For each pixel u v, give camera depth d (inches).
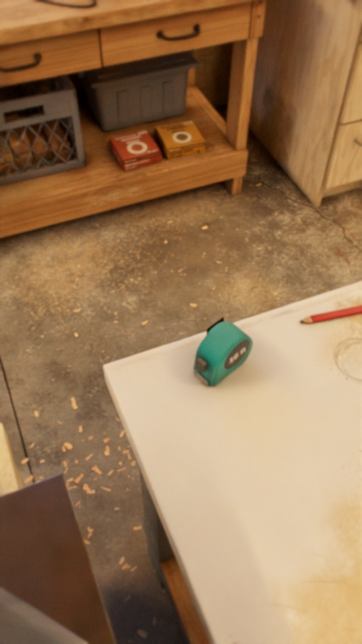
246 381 30.37
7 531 24.93
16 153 72.62
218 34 65.82
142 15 59.31
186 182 80.27
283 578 24.34
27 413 63.60
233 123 78.78
